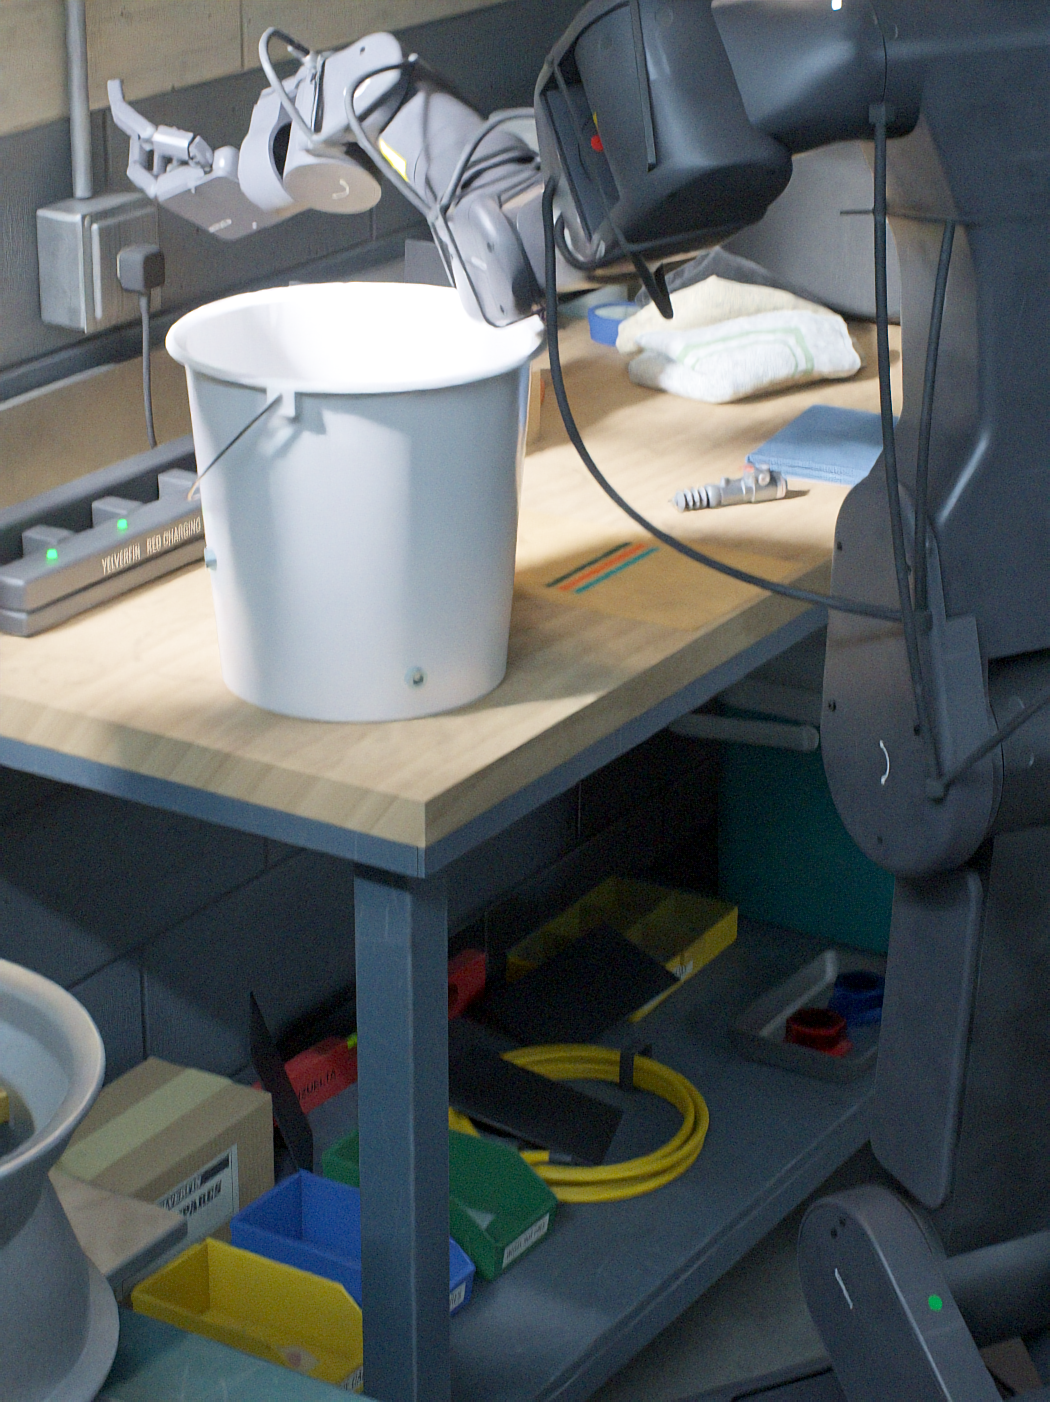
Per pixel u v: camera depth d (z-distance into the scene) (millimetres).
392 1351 2485
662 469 2942
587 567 2690
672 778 4044
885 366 1975
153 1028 3198
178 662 2489
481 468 2329
